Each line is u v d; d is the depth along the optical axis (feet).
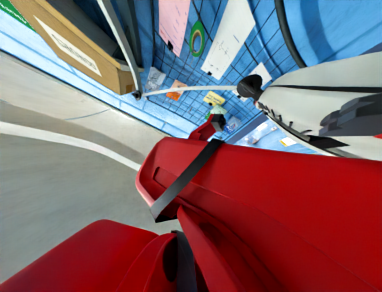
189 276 0.175
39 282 0.165
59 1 1.067
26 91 4.487
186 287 0.166
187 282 0.170
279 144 5.996
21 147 3.406
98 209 3.082
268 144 6.751
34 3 1.006
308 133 0.301
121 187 3.687
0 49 1.827
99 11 1.247
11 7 1.121
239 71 1.286
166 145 0.352
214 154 0.231
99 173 3.572
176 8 1.037
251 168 0.167
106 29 1.300
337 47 1.192
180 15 1.047
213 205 0.171
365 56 0.256
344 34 1.153
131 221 3.243
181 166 0.264
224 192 0.170
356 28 1.144
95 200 3.149
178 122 2.256
